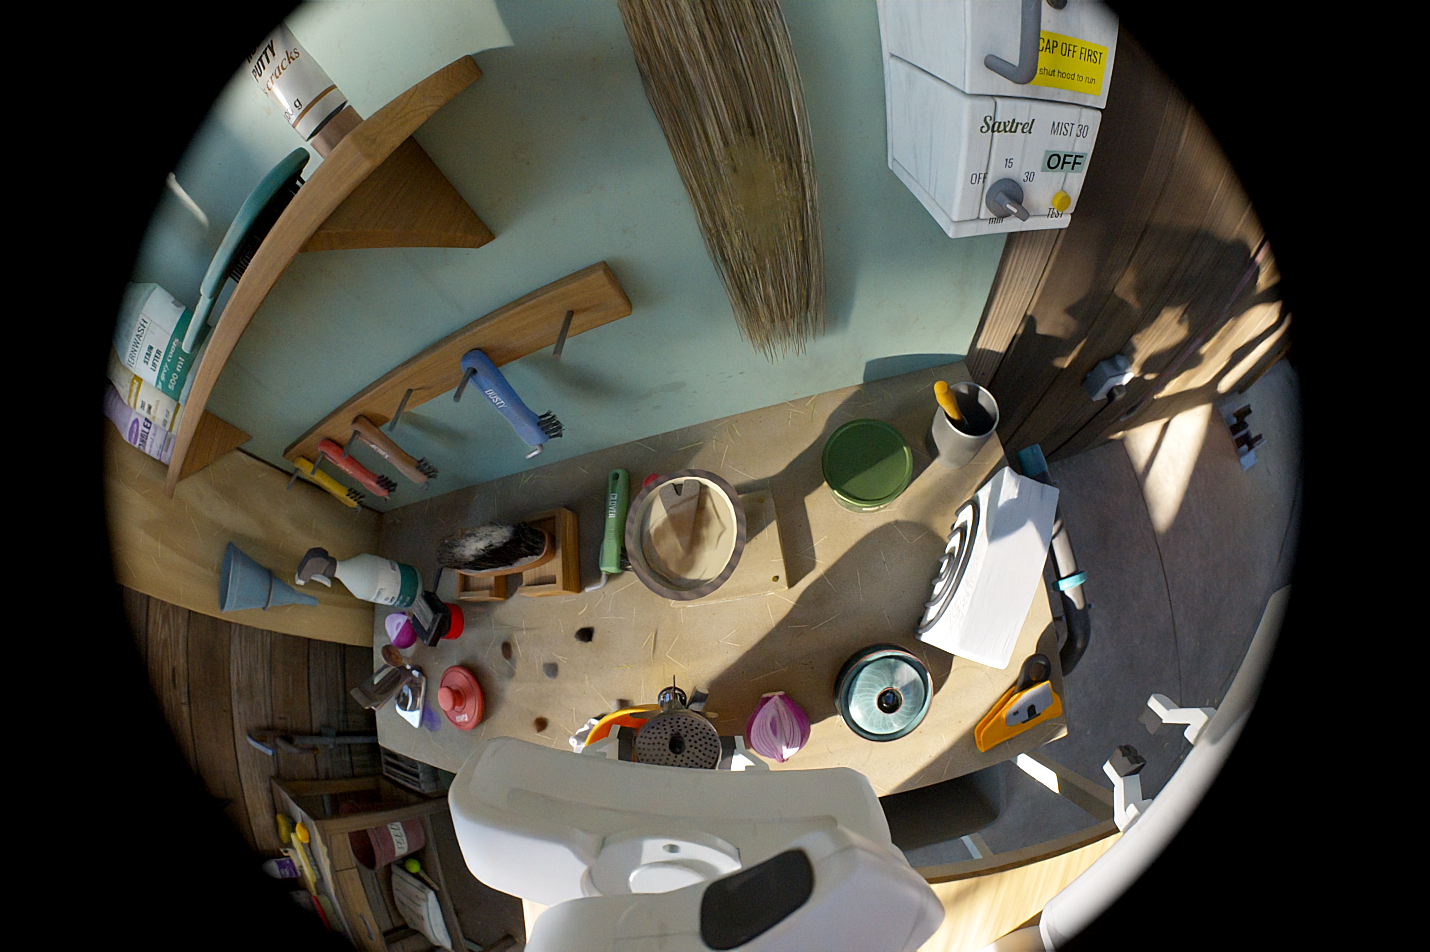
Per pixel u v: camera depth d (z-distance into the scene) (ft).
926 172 0.653
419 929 2.076
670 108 0.624
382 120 0.295
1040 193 0.541
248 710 2.212
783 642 1.476
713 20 0.442
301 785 2.334
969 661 1.221
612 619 1.709
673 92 0.594
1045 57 0.280
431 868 2.804
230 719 1.882
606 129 0.709
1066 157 0.445
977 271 1.170
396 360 1.224
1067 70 0.283
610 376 1.546
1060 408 2.409
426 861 2.861
